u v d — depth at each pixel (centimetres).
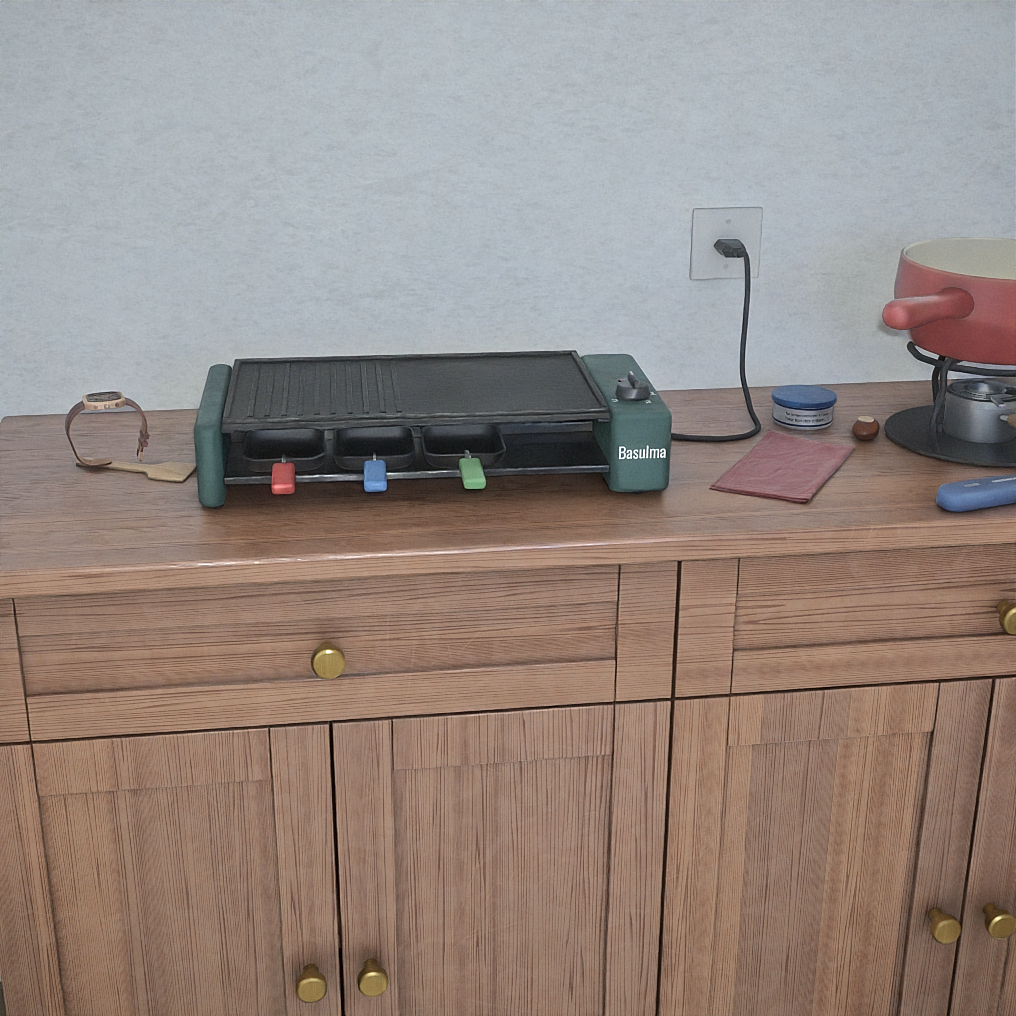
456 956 160.5
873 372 190.9
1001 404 162.2
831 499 152.1
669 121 175.6
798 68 175.6
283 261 175.0
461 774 152.4
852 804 160.8
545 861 157.7
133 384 177.6
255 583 138.4
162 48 164.7
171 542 140.8
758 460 162.2
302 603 142.4
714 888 161.3
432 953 159.9
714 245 180.4
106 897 151.6
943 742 158.8
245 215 172.5
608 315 183.1
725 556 144.4
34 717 142.6
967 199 184.4
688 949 163.7
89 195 169.1
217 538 141.8
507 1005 163.8
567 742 152.1
